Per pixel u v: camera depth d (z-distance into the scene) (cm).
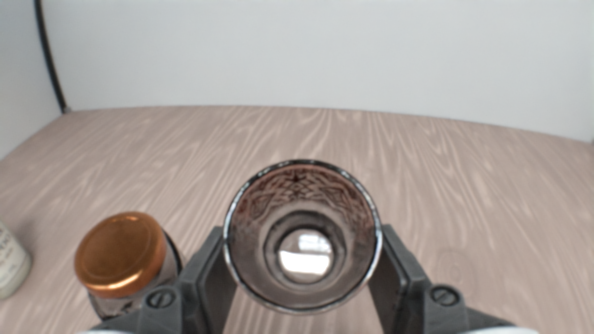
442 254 23.9
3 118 42.5
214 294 8.1
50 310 17.4
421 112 50.8
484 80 43.9
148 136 46.5
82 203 30.8
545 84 40.3
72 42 51.4
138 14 46.6
